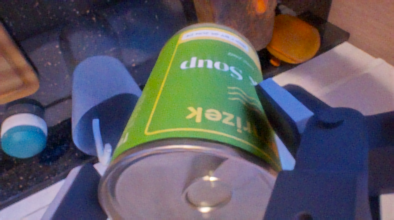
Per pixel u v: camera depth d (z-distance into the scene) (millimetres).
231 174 85
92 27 394
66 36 386
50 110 456
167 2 419
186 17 452
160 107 96
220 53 129
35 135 420
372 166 55
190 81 106
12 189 469
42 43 378
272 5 398
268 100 81
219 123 86
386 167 54
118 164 83
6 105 416
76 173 101
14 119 423
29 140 413
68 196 89
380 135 55
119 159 83
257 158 81
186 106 92
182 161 86
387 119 58
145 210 107
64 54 402
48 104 447
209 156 83
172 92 102
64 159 492
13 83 380
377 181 56
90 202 99
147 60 475
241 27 397
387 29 497
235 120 90
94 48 417
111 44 425
